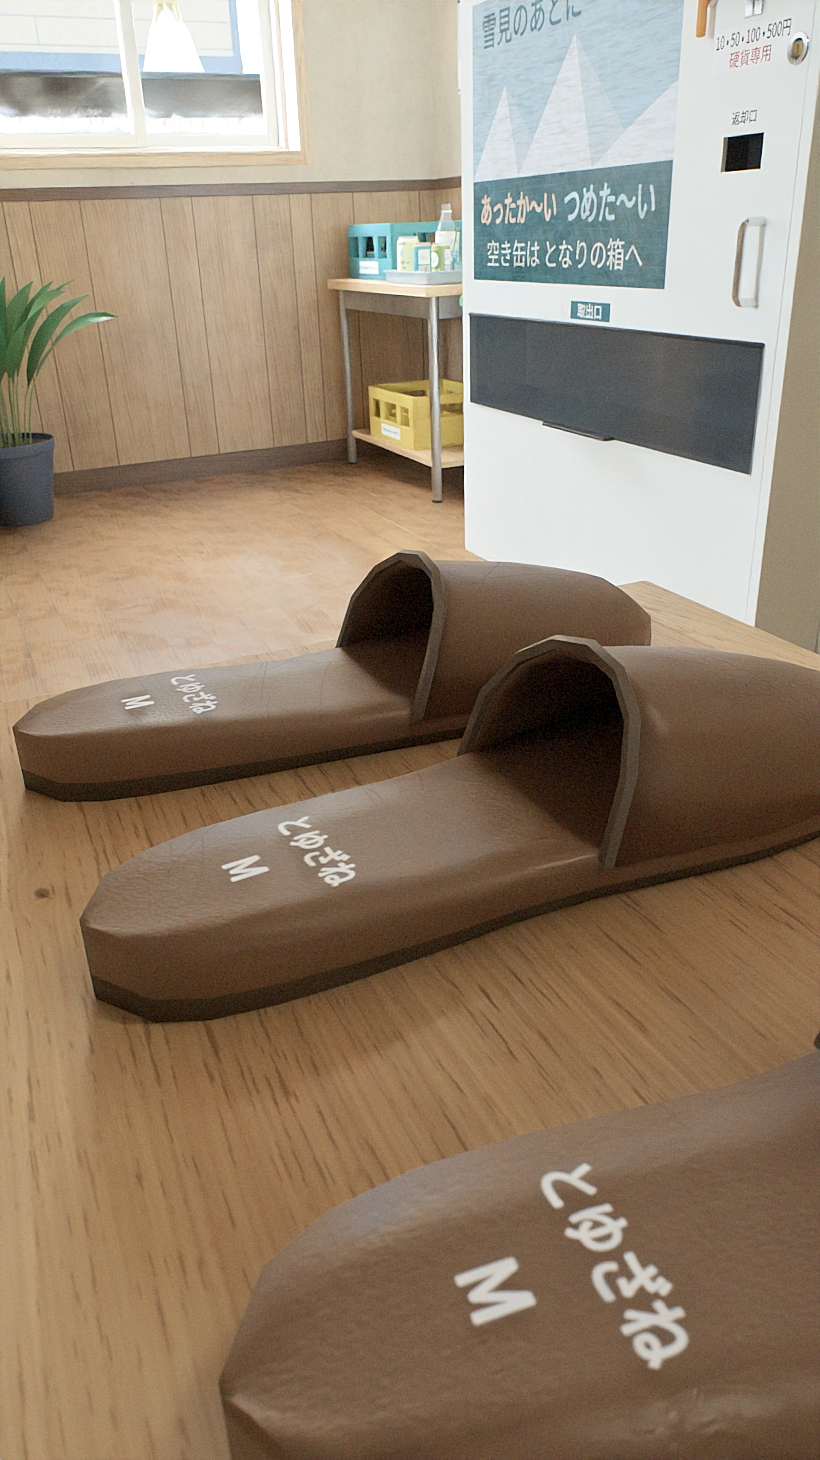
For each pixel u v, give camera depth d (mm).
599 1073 229
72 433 3460
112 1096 228
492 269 2030
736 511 1550
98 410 3466
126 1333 178
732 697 298
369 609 425
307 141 3408
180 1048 241
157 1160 212
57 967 269
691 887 291
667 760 280
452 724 375
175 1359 174
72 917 289
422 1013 248
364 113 3454
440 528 2953
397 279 3121
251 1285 186
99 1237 196
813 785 298
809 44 1264
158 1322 180
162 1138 217
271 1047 240
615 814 276
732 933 272
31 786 356
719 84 1407
